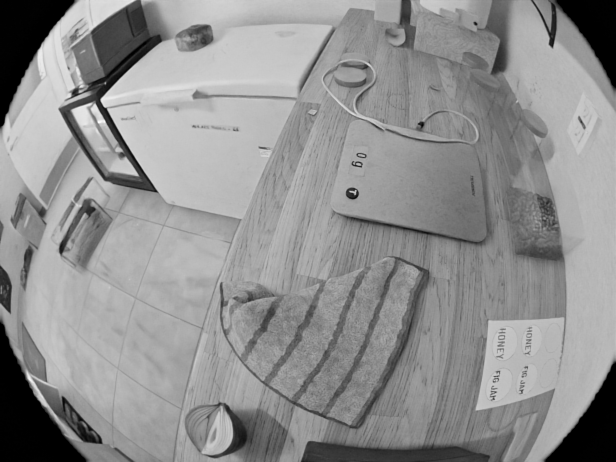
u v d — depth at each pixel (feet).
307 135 1.569
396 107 1.686
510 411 0.777
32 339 3.227
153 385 3.390
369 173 1.342
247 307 0.951
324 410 0.895
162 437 2.891
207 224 4.796
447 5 1.591
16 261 3.949
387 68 1.944
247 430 0.861
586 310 0.762
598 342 0.524
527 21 1.195
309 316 1.025
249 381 0.971
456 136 1.560
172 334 3.856
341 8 2.933
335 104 1.704
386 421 0.866
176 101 2.408
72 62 10.032
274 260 1.220
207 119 2.764
